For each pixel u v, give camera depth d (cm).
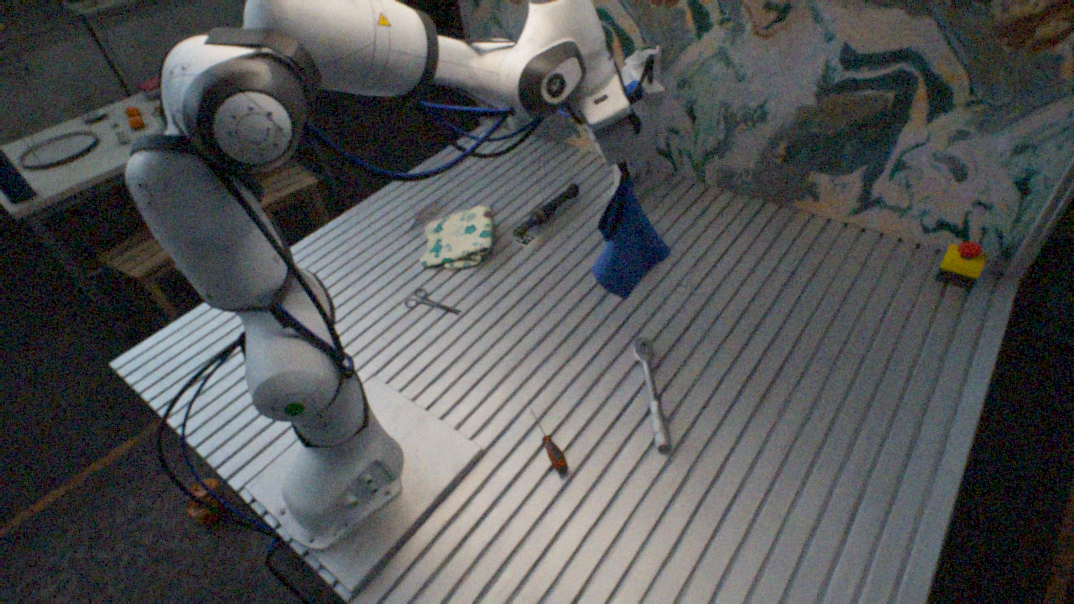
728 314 122.6
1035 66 102.0
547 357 119.5
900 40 112.0
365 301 138.1
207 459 108.7
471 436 106.7
